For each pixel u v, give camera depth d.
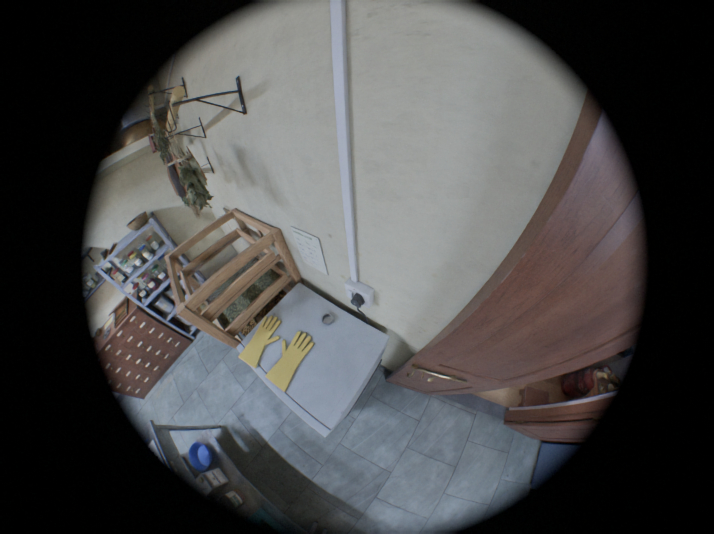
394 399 1.339
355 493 0.707
